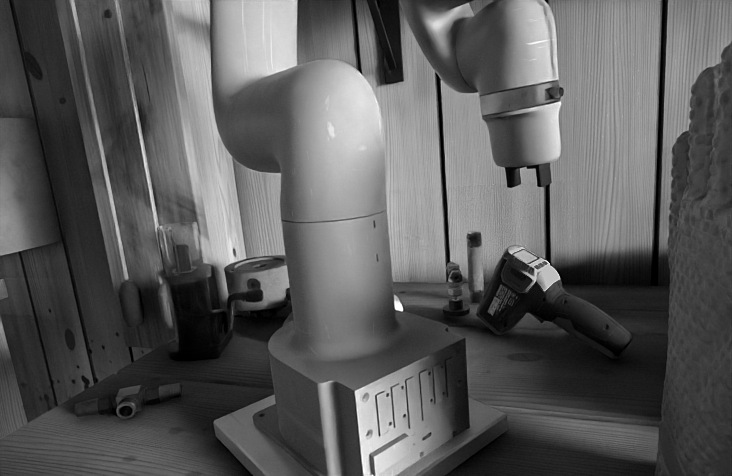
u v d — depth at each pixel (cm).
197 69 79.6
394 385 31.7
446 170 77.2
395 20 73.9
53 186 105.3
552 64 45.7
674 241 29.4
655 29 64.3
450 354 35.1
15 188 97.7
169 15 69.5
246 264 72.4
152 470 38.4
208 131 82.0
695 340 25.7
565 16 67.3
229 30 40.1
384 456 31.3
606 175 70.1
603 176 70.2
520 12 43.6
